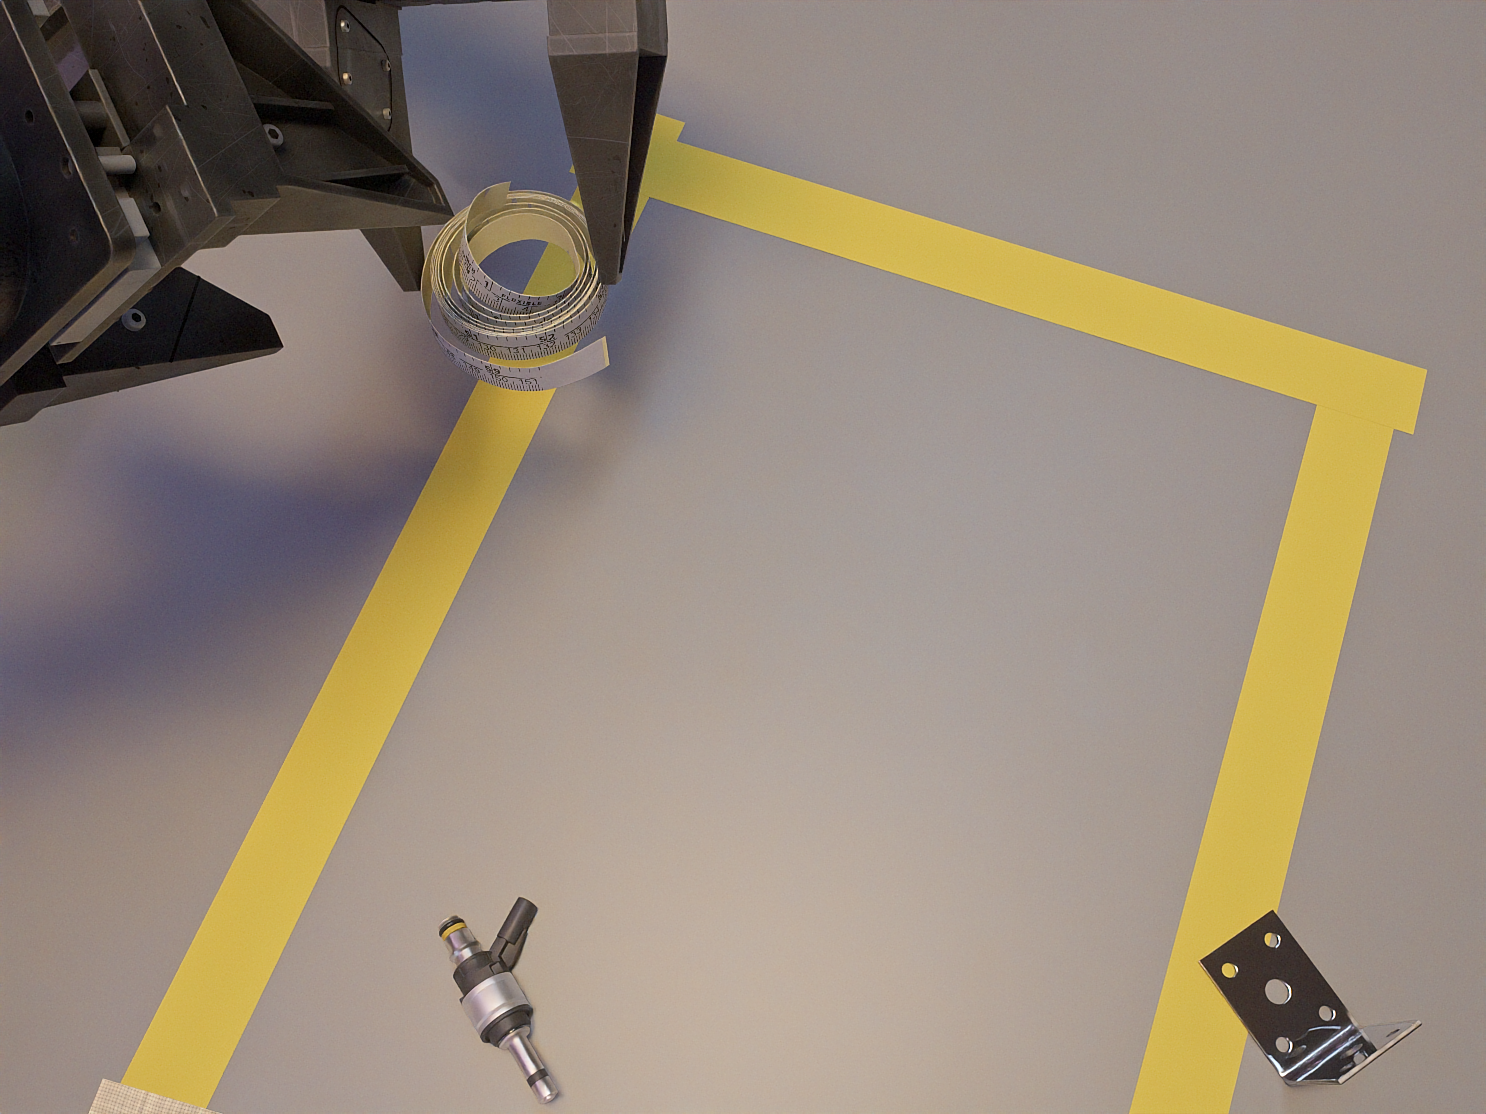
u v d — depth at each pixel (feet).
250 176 1.019
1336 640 1.814
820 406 1.940
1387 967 1.668
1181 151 2.090
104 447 1.922
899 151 2.092
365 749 1.768
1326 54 2.153
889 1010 1.653
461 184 2.075
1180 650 1.811
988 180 2.073
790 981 1.665
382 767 1.760
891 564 1.855
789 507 1.885
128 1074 1.631
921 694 1.791
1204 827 1.728
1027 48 2.160
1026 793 1.745
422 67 2.152
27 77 0.976
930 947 1.678
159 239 1.026
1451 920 1.687
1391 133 2.100
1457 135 2.098
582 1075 1.629
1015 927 1.686
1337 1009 1.644
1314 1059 1.620
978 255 2.025
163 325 1.340
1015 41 2.165
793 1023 1.648
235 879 1.711
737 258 2.027
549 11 1.250
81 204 0.980
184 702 1.792
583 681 1.799
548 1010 1.655
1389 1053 1.633
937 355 1.968
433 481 1.901
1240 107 2.118
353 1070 1.632
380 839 1.728
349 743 1.771
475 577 1.851
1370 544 1.862
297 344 1.979
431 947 1.681
